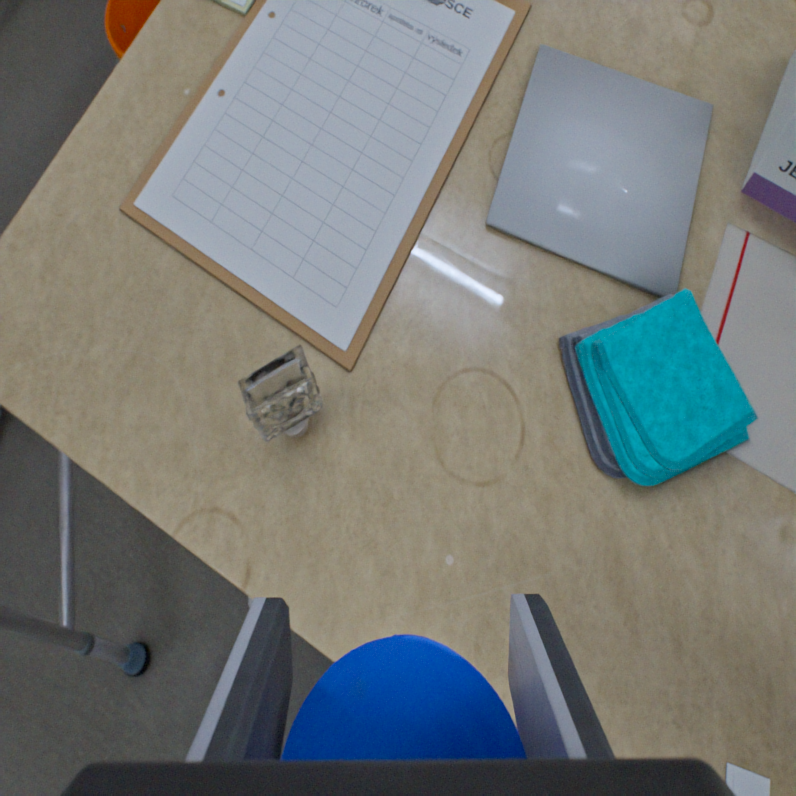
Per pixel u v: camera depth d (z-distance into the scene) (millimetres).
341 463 406
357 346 428
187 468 409
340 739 125
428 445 407
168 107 502
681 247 437
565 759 81
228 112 494
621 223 445
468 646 368
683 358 401
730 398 390
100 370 433
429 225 458
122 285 453
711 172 462
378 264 446
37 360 438
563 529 387
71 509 982
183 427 418
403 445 408
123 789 78
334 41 512
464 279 443
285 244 454
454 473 401
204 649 1147
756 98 481
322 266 447
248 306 444
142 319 444
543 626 131
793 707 351
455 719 124
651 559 379
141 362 434
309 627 375
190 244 458
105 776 80
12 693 1137
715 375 395
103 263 460
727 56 495
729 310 427
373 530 392
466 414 412
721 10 509
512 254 448
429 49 505
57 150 1514
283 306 439
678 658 361
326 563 386
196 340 437
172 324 442
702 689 356
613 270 434
